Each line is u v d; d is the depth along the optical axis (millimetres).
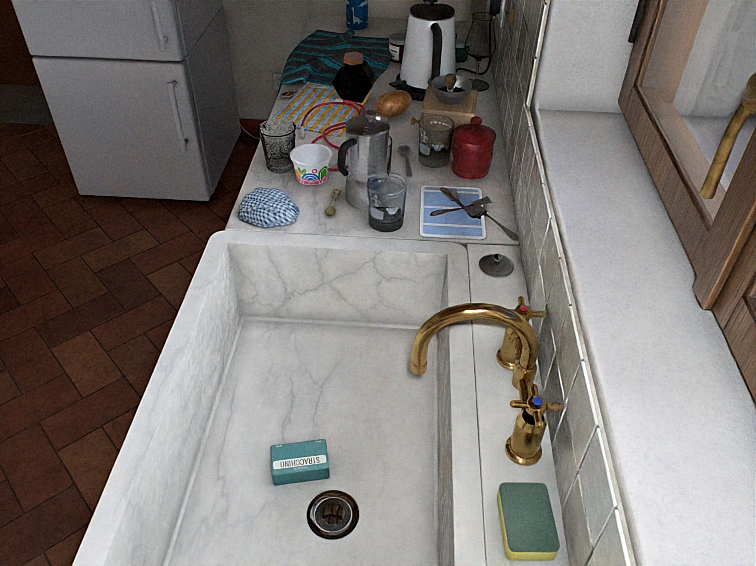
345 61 1697
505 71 1645
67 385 2168
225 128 3091
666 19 1066
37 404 2108
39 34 2431
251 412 1252
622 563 637
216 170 2984
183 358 1079
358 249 1297
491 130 1454
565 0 1181
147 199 2978
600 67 1259
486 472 924
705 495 680
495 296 1198
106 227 2817
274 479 1120
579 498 795
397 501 1117
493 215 1388
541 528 828
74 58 2502
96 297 2489
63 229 2802
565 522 852
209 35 2774
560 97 1306
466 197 1432
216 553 1045
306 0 2961
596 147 1213
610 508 683
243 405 1265
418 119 1704
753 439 733
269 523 1084
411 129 1663
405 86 1794
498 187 1469
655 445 725
